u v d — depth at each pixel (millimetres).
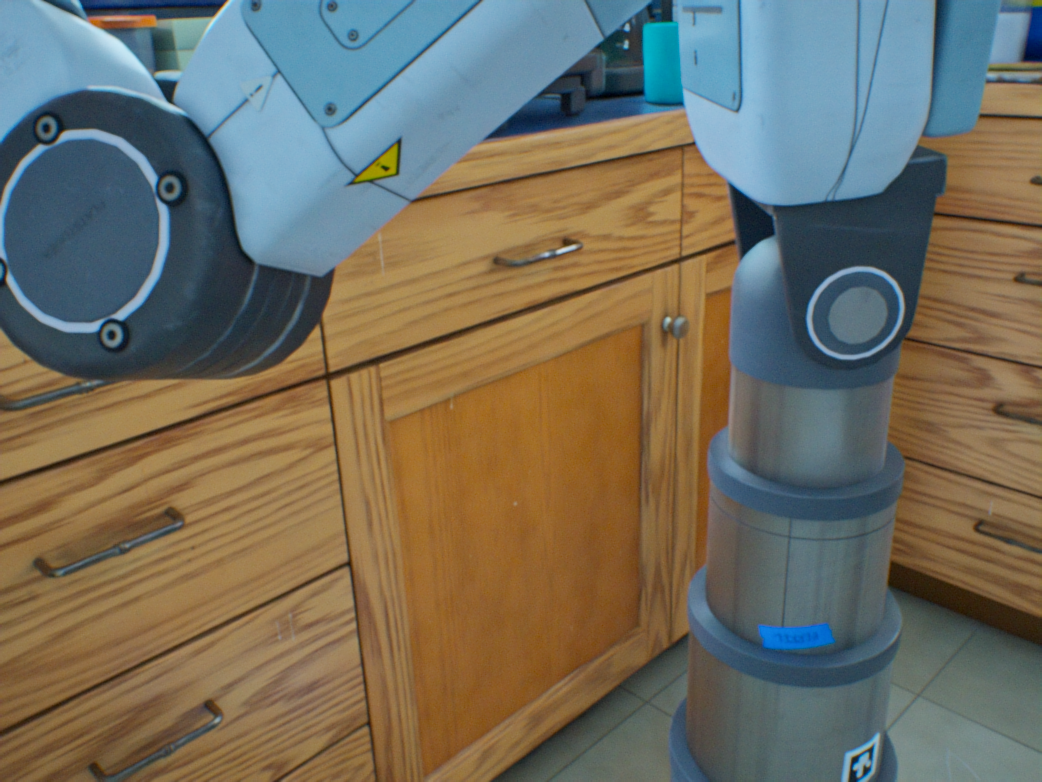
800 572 582
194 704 877
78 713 797
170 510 804
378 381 937
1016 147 1332
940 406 1522
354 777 1050
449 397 1018
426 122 305
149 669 834
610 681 1378
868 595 598
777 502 568
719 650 622
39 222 307
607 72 1318
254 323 336
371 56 289
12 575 729
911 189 487
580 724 1476
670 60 1204
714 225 1281
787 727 614
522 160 981
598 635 1343
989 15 433
